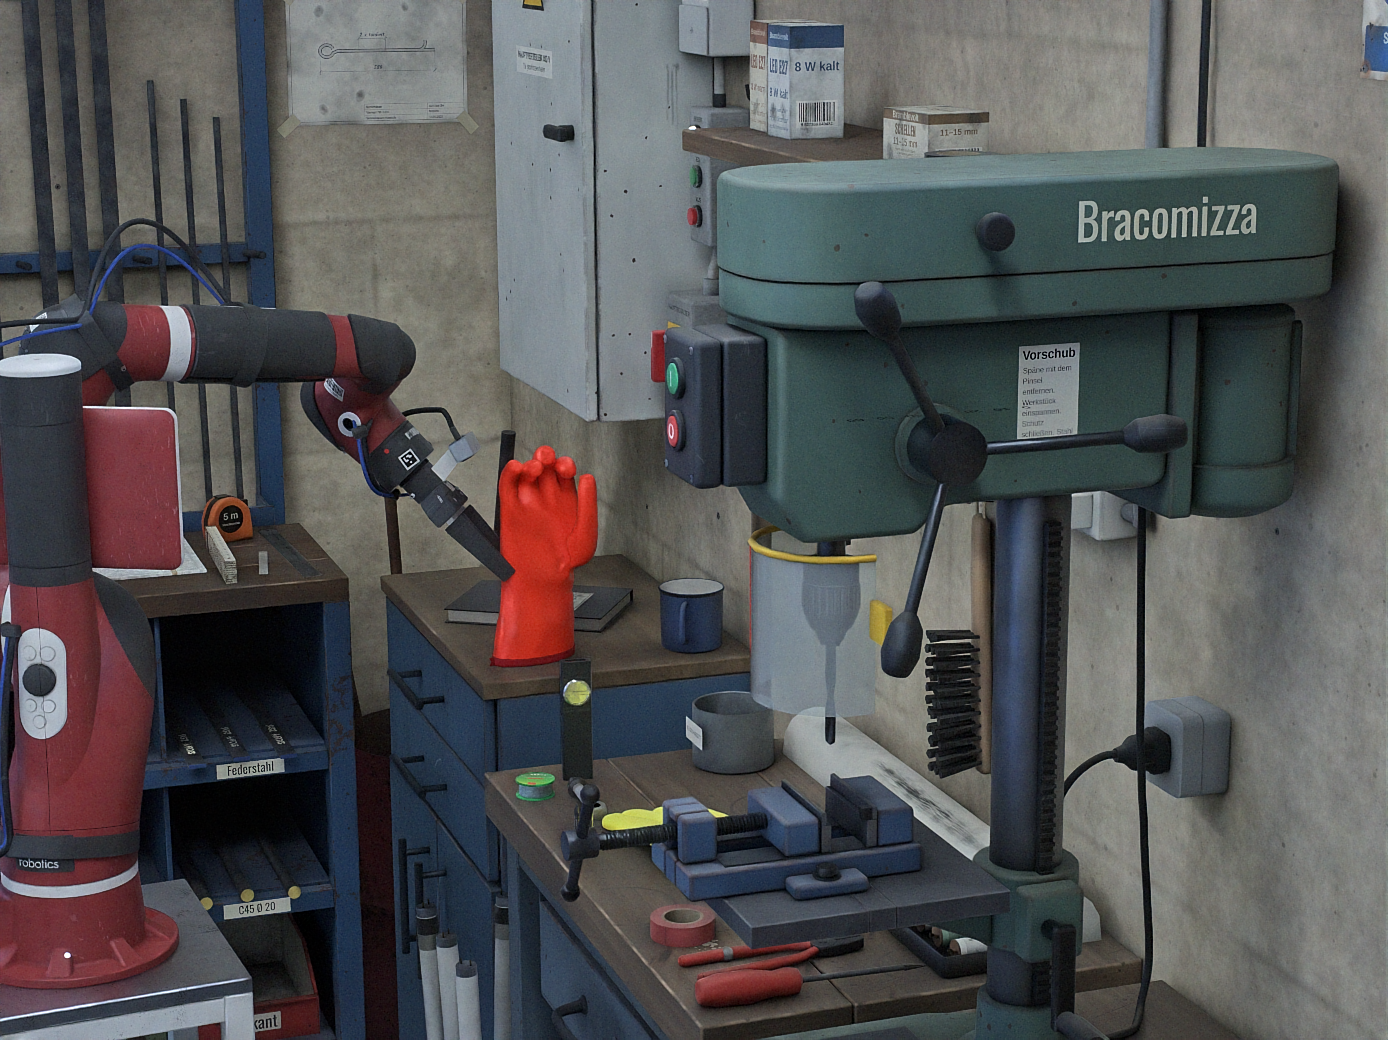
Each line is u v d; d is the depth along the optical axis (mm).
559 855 2718
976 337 1921
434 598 3651
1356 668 2076
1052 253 1895
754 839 2028
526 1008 2991
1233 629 2250
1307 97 2075
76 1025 2536
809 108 2753
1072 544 2522
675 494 3651
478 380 4421
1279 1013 2230
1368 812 2076
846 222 1839
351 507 4395
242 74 4138
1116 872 2491
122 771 2605
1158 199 1915
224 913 3901
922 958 2437
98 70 4049
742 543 3408
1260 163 1967
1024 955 2045
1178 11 2253
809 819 1981
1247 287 1957
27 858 2584
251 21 4125
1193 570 2307
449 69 4290
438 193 4329
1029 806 2059
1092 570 2487
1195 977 2363
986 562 2681
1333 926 2138
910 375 1835
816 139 2755
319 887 3958
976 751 2725
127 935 2632
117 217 4086
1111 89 2376
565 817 2831
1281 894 2211
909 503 1931
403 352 3204
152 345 3001
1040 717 2039
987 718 2715
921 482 1922
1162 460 1996
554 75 3382
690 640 3367
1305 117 2080
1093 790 2523
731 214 1895
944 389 1921
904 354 1822
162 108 4151
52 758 2570
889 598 2960
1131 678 2431
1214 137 2214
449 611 3525
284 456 4337
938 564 2824
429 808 3624
